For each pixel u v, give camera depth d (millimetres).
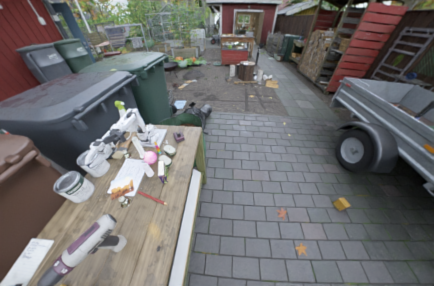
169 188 622
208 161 1659
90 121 800
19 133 746
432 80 1582
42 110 629
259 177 1482
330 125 2154
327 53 2895
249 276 872
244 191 1368
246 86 3300
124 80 1039
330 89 2929
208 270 904
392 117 1117
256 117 2324
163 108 1955
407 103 1671
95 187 616
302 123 2194
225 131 2067
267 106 2606
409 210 1113
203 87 3278
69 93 759
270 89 3196
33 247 423
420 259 847
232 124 2185
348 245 962
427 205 1132
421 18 1655
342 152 1531
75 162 967
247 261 938
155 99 1674
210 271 899
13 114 632
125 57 1481
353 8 2256
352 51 2341
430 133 843
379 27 2015
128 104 1164
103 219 339
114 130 525
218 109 2522
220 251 993
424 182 1317
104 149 458
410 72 1833
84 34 11737
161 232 485
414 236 958
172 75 4059
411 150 965
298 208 1212
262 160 1652
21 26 1877
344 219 1109
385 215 1104
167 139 867
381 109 1218
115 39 4512
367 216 1114
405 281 772
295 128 2103
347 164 1415
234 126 2145
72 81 928
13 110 646
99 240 318
